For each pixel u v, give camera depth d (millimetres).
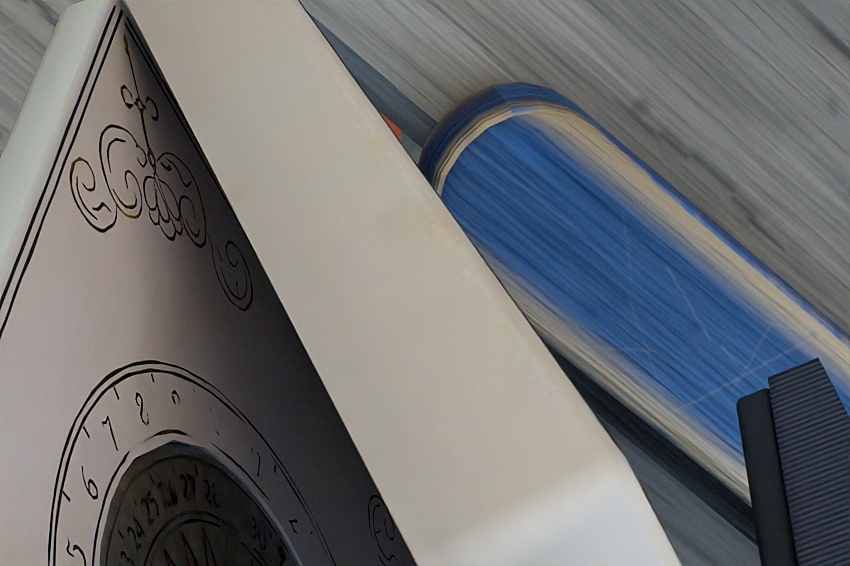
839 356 227
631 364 224
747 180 233
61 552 126
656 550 94
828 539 111
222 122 132
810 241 236
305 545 157
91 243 141
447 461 97
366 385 104
